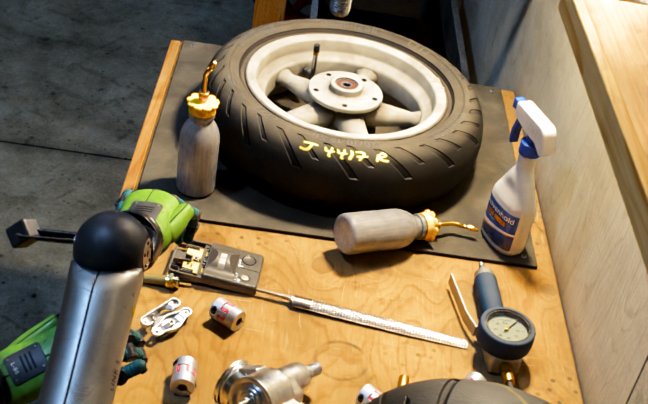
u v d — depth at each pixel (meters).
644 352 1.181
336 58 1.825
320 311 1.411
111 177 3.074
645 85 0.865
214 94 1.621
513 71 2.052
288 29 1.807
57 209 2.915
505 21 2.192
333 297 1.449
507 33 2.156
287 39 1.788
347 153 1.524
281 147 1.533
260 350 1.344
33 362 1.056
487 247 1.585
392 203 1.570
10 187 2.962
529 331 1.366
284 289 1.446
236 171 1.612
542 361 1.408
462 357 1.391
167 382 1.275
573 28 0.944
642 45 0.928
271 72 1.751
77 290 0.936
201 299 1.404
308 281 1.468
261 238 1.529
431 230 1.547
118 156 3.164
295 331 1.382
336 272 1.493
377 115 1.712
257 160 1.555
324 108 1.686
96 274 0.947
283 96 1.851
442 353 1.391
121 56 3.649
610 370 1.282
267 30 1.788
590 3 0.986
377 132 1.802
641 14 0.984
